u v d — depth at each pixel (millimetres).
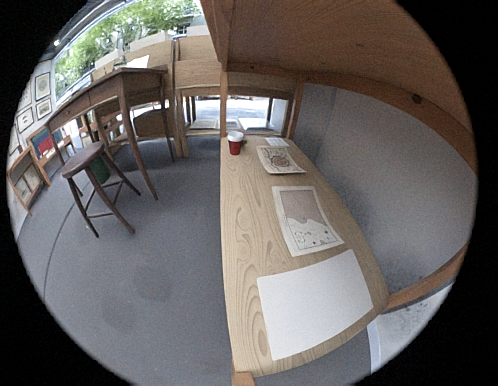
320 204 488
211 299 378
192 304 348
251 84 834
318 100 695
